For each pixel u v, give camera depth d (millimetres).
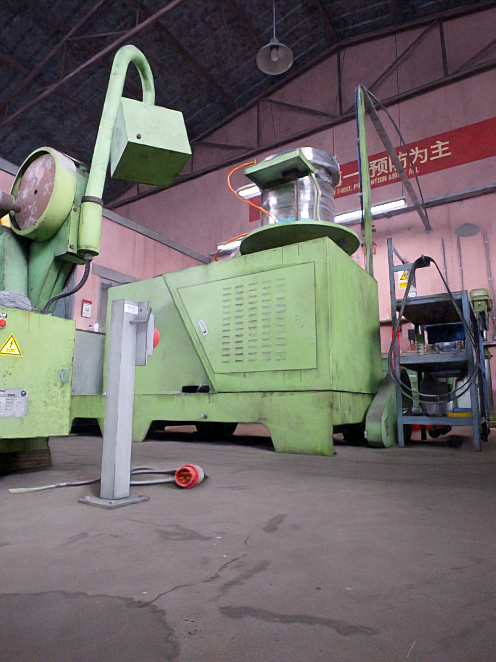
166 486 1179
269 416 2098
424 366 2706
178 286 2631
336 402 1985
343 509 924
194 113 7857
